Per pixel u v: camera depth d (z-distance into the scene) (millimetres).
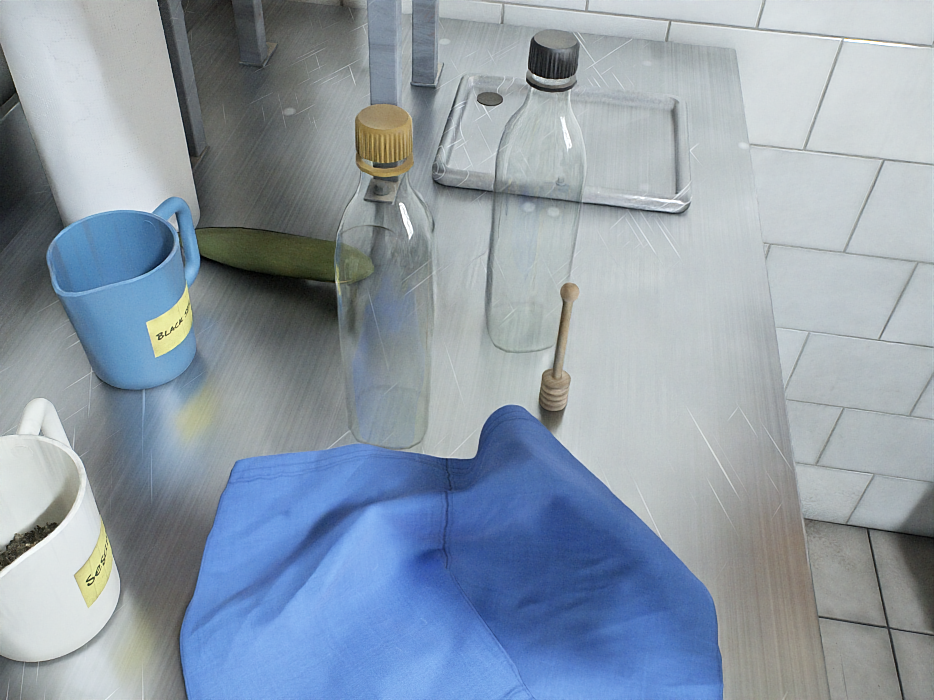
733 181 863
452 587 516
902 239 1226
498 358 675
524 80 954
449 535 534
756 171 1187
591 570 530
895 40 1046
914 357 1363
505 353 679
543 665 498
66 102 640
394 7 715
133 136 672
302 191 819
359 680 482
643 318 715
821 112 1118
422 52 941
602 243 783
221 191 813
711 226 808
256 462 591
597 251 775
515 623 515
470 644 499
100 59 624
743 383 668
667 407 647
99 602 491
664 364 679
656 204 812
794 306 1330
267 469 588
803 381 1430
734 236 799
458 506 515
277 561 533
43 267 727
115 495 571
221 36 1030
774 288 1313
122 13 616
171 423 616
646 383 663
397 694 477
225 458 596
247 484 578
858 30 1044
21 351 658
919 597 1556
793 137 1146
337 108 928
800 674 506
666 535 568
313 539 536
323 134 890
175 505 568
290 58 1000
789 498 593
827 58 1071
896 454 1512
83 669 489
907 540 1640
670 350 690
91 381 640
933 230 1209
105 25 612
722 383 667
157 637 504
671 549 561
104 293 564
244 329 685
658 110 945
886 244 1235
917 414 1442
